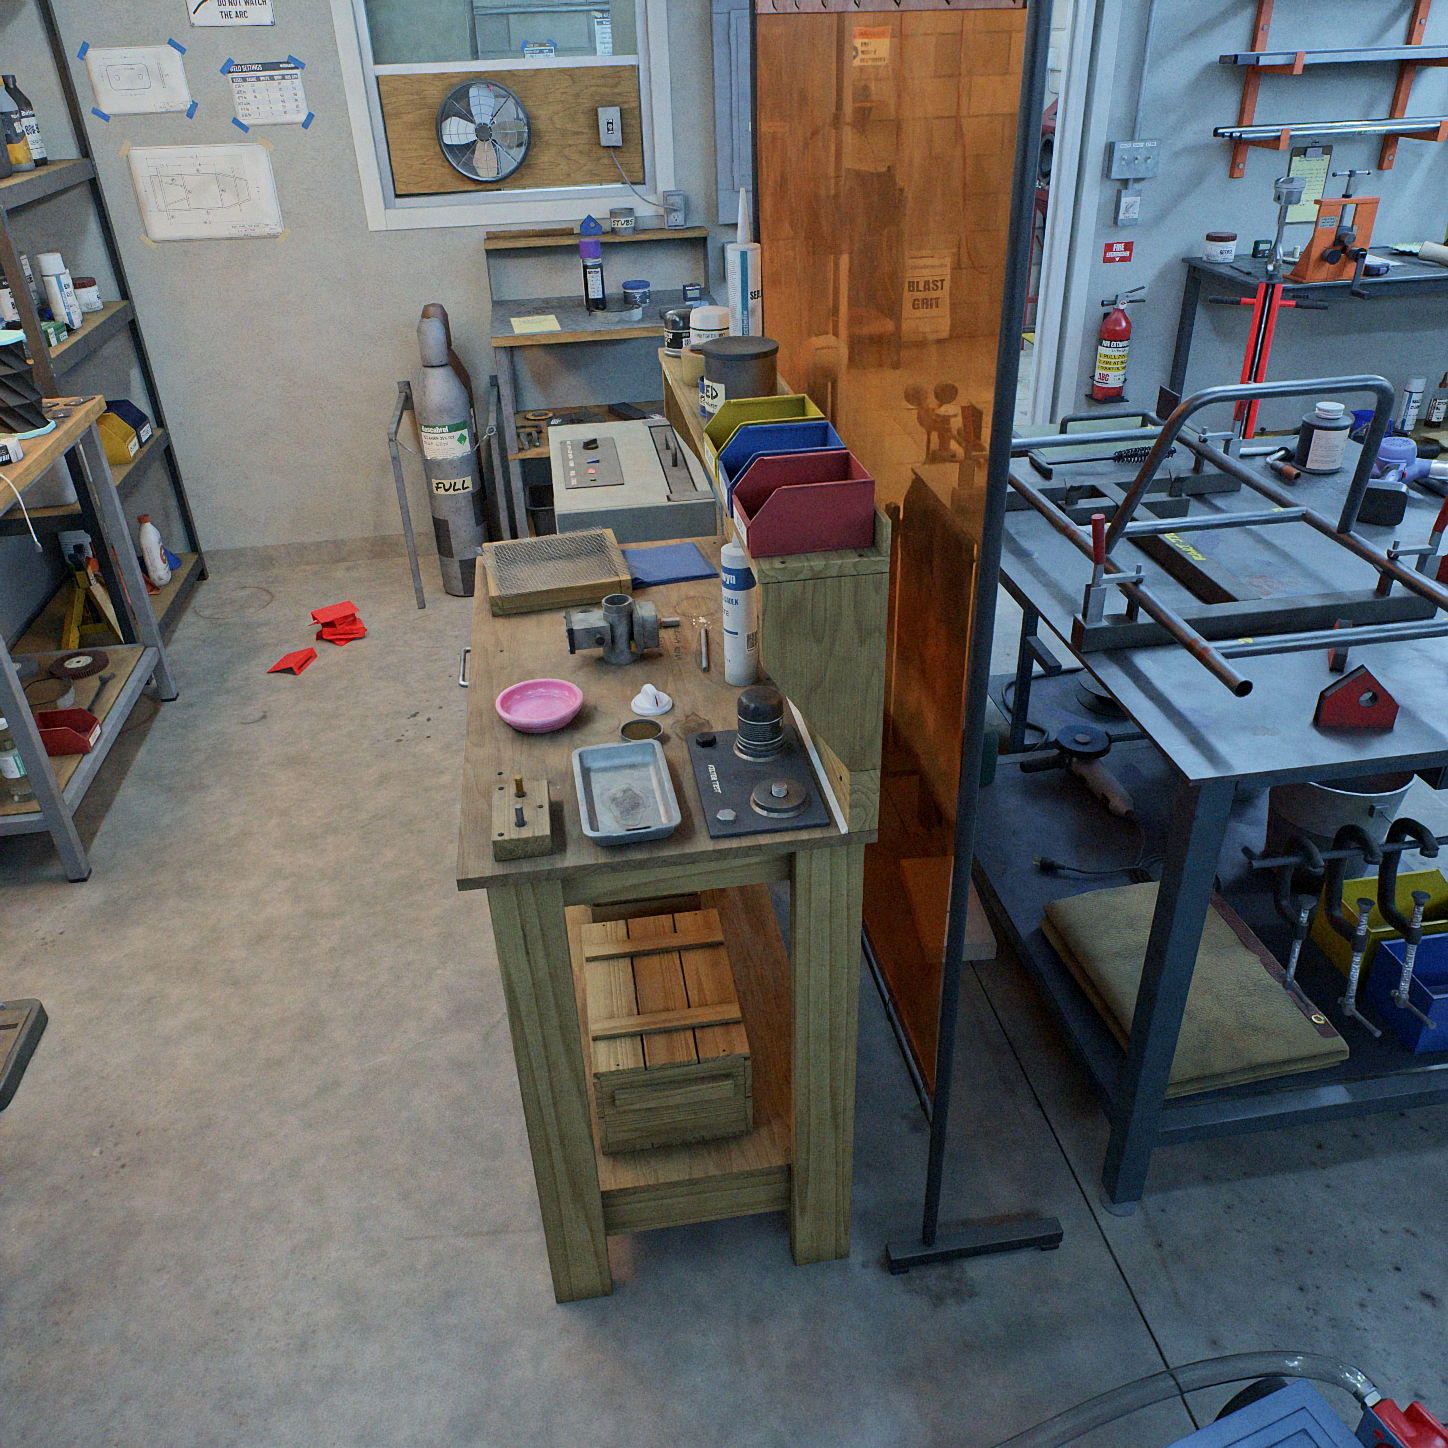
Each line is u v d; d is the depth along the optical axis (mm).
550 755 1630
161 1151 2142
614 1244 1951
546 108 3843
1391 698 1524
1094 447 2780
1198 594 1909
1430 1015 1945
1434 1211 1955
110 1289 1910
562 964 1517
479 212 3933
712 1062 1794
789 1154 1851
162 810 3080
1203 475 2270
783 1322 1826
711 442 1513
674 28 3757
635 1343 1805
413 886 2776
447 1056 2317
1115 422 2938
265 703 3551
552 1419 1711
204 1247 1971
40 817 2741
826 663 1329
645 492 2398
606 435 2731
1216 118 4138
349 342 4082
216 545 4366
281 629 3984
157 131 3688
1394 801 2218
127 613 3551
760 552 1278
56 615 3897
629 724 1671
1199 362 4581
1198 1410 1693
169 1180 2088
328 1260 1942
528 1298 1874
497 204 3931
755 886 2419
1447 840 1594
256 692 3611
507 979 1516
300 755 3291
